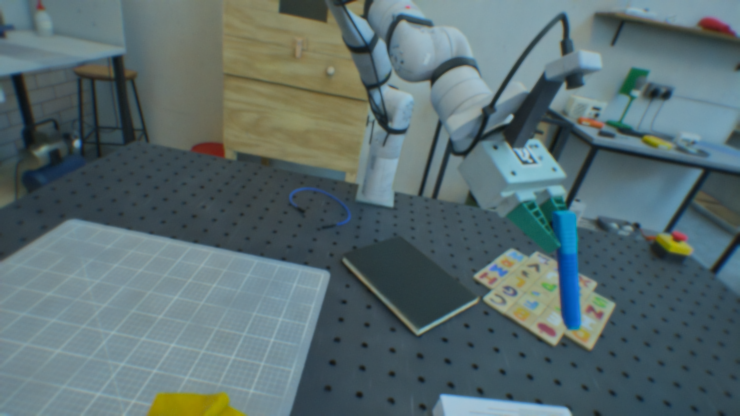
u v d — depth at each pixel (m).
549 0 2.238
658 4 2.209
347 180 2.049
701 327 0.911
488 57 2.406
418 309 0.759
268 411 0.547
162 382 0.557
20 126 2.220
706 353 0.831
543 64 2.403
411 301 0.777
